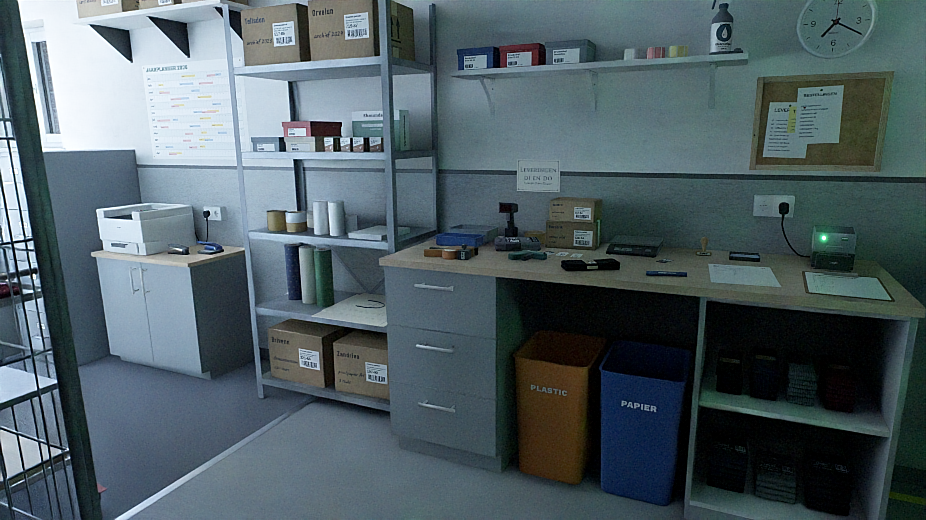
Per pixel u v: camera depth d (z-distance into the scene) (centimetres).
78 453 109.0
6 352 380.0
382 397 287.6
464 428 240.6
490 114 277.6
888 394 182.5
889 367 184.0
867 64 213.4
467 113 282.8
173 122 366.5
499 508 221.6
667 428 213.3
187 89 356.0
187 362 338.1
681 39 237.4
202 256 336.5
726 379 203.0
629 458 222.5
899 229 219.3
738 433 251.4
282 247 349.4
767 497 205.8
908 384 228.1
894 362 179.3
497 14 267.0
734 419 257.3
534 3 259.0
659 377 245.8
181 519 217.3
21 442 229.8
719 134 238.5
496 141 279.4
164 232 348.2
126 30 366.0
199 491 234.4
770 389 197.9
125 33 365.9
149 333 347.4
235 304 353.7
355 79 305.2
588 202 246.7
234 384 335.3
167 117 367.9
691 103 240.5
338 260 332.4
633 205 258.5
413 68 264.2
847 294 177.2
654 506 221.8
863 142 217.5
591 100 253.8
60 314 105.7
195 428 285.1
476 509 221.2
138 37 364.8
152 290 338.4
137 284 343.0
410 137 298.4
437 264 228.1
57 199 344.3
